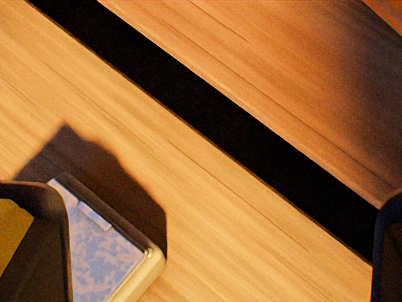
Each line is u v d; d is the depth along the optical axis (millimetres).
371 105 708
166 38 743
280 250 705
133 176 736
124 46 904
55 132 755
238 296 696
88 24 900
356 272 694
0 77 777
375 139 699
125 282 663
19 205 109
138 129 749
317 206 832
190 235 716
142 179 735
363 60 721
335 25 733
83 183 738
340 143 700
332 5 739
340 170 693
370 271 693
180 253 712
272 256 704
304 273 698
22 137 756
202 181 729
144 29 750
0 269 99
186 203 725
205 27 743
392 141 697
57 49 780
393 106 706
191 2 752
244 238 711
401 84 711
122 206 729
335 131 704
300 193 829
